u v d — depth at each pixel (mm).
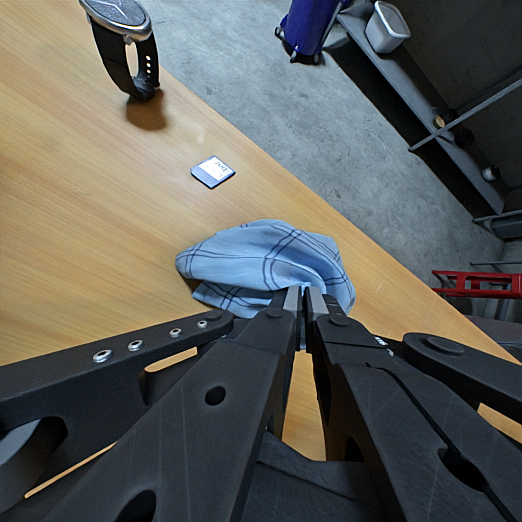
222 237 102
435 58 1412
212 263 87
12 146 92
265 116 1087
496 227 2014
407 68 1390
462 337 221
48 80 100
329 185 1215
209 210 125
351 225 174
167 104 123
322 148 1231
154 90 118
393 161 1515
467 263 1770
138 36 85
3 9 97
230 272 83
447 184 1807
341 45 1439
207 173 125
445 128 1368
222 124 136
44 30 102
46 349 88
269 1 1209
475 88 1445
